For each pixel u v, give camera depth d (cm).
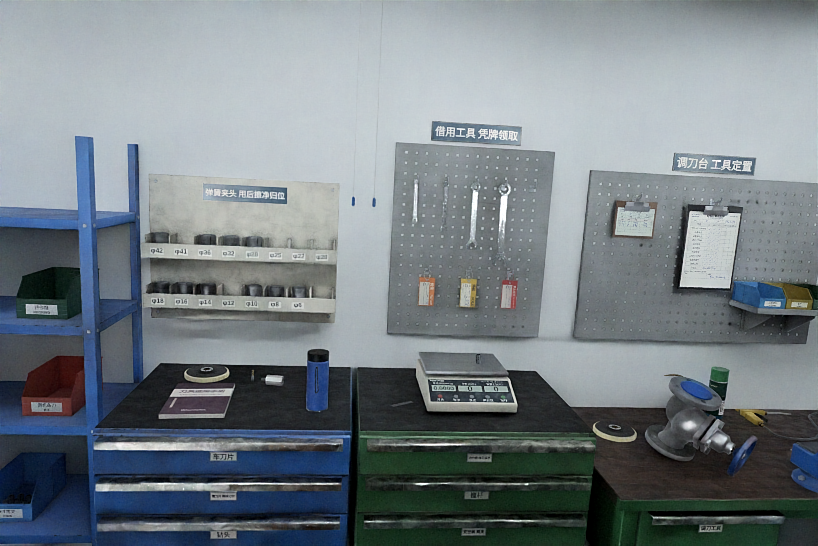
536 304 228.4
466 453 172.2
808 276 237.3
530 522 174.3
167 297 207.6
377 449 165.7
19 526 189.2
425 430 172.2
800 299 226.9
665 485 177.6
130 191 207.7
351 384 208.3
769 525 177.0
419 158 214.6
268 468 167.2
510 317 228.3
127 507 165.2
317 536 172.2
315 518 169.8
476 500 175.1
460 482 170.3
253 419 173.4
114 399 202.7
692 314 235.3
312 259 210.2
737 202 229.1
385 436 169.7
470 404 183.9
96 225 174.8
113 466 162.8
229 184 211.5
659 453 199.3
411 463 171.1
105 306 201.6
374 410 185.0
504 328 228.8
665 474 184.5
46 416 186.3
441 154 215.1
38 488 195.4
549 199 221.8
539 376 226.8
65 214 186.2
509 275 225.2
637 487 175.5
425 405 191.3
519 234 223.0
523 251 224.3
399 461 170.6
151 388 193.3
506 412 188.4
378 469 170.4
